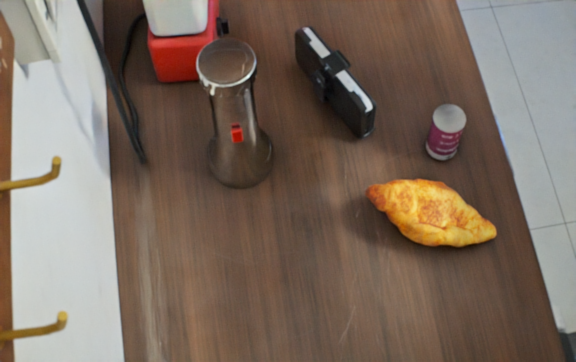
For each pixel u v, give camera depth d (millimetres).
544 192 1725
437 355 744
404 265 786
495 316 760
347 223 807
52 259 547
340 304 769
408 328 757
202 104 874
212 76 676
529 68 1874
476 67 891
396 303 768
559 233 1680
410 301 769
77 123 705
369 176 831
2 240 348
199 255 794
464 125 798
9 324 338
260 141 798
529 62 1882
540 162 1759
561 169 1750
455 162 836
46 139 581
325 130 856
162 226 809
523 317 758
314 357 746
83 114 739
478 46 1904
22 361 438
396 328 757
